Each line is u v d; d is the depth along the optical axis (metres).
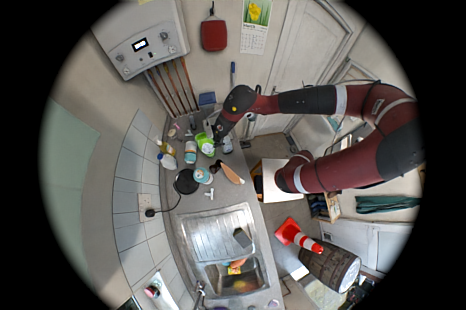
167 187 0.523
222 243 0.402
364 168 0.059
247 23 0.207
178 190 0.502
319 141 1.125
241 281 0.324
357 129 0.459
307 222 1.107
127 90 0.236
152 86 0.416
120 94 0.200
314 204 1.185
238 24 0.214
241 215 0.477
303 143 1.512
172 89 0.546
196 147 0.645
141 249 0.166
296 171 0.255
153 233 0.273
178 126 0.725
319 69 0.504
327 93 0.122
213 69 0.505
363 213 0.367
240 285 0.289
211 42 0.277
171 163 0.502
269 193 0.635
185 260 0.329
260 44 0.348
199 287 0.209
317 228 1.027
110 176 0.169
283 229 1.071
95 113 0.103
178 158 0.609
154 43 0.128
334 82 0.521
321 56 0.357
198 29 0.211
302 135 1.485
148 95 0.423
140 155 0.358
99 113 0.119
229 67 0.515
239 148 0.644
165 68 0.336
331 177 0.125
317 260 0.502
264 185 0.660
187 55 0.349
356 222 0.404
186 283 0.217
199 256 0.355
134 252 0.132
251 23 0.207
